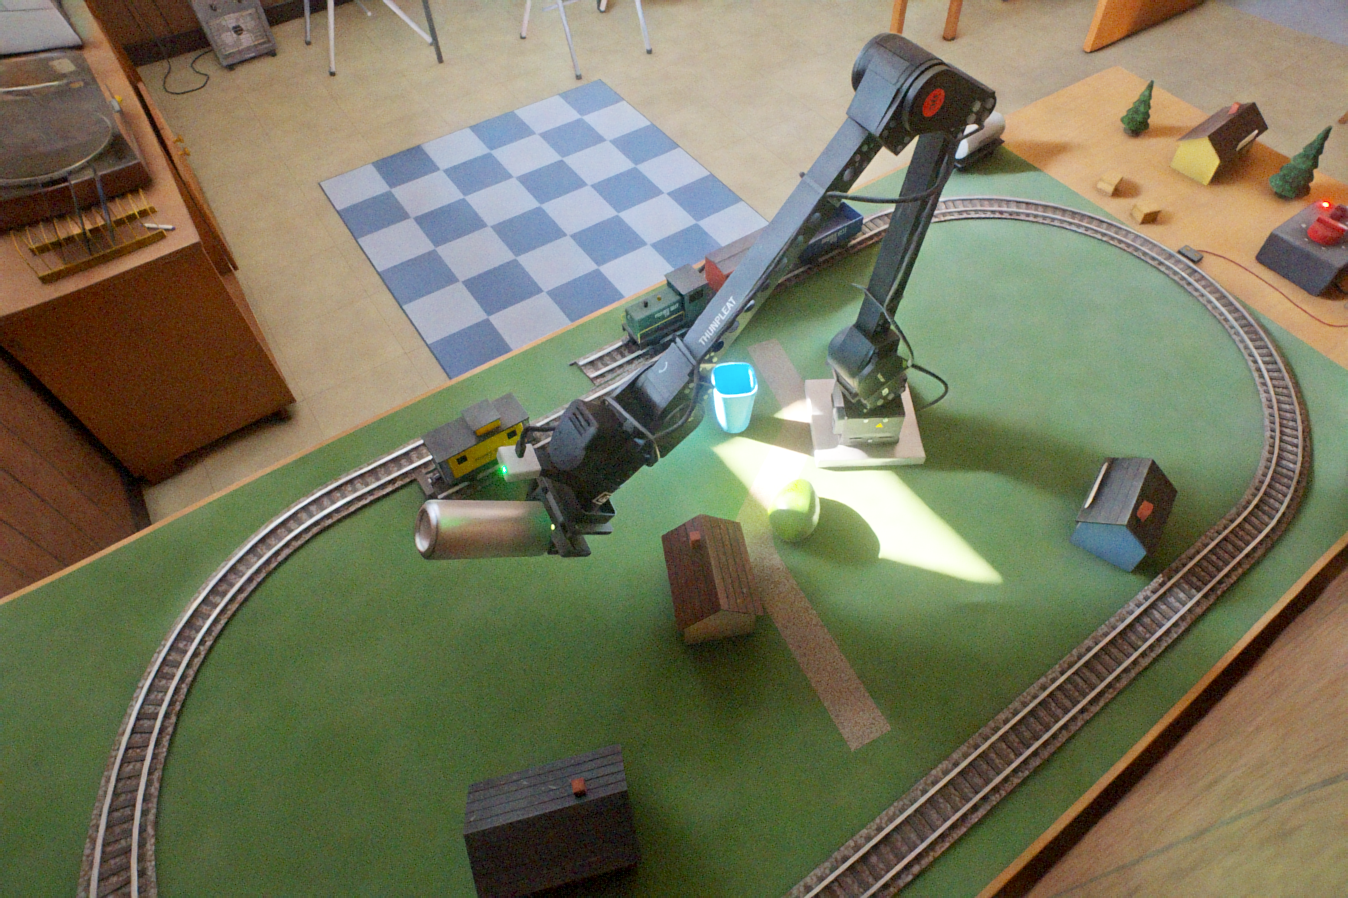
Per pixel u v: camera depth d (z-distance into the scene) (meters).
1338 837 0.320
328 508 1.125
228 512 1.137
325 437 2.181
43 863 0.868
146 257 1.698
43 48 2.215
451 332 2.410
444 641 1.018
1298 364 1.290
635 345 1.321
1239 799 0.476
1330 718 0.475
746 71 3.317
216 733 0.948
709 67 3.339
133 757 0.923
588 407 0.834
